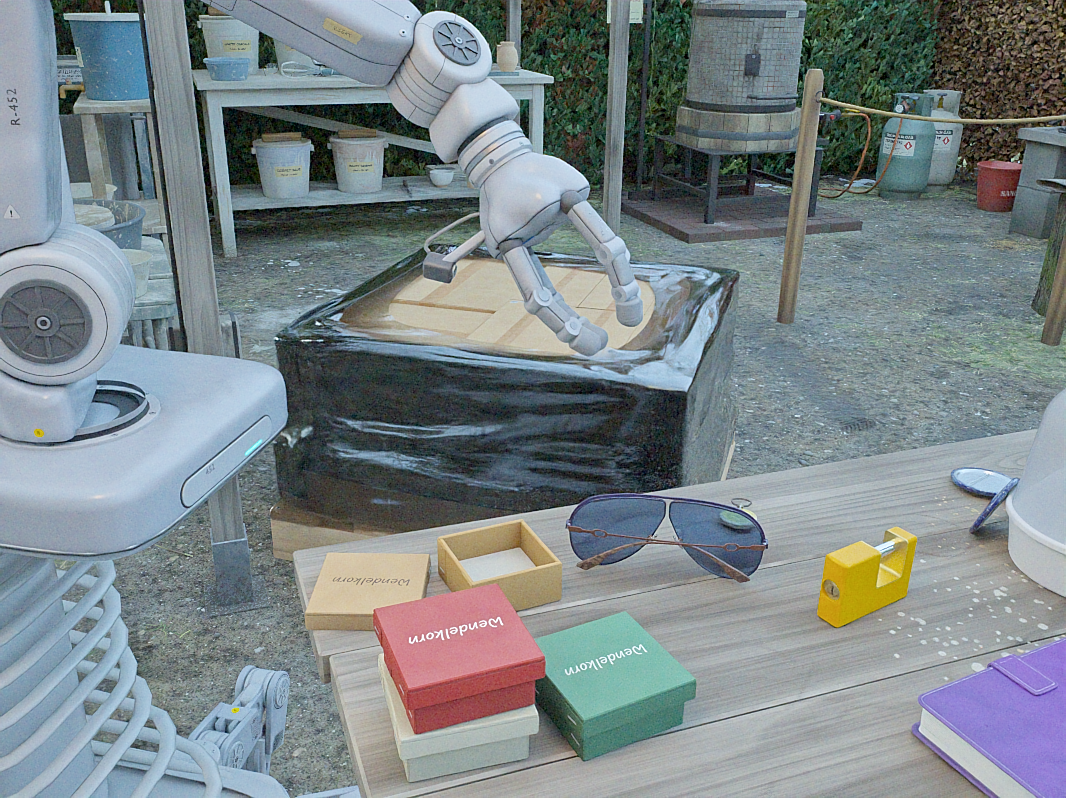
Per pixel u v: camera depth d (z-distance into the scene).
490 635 0.551
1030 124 5.795
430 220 5.248
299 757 1.613
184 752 1.166
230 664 1.829
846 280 4.282
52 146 0.783
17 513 0.769
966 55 6.217
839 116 5.386
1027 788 0.512
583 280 2.412
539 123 4.753
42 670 1.018
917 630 0.679
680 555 0.765
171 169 1.657
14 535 0.778
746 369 3.272
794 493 0.861
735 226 4.991
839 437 2.788
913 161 5.793
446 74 0.791
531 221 0.786
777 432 2.813
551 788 0.542
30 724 1.009
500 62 4.791
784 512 0.829
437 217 5.286
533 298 0.785
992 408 2.996
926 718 0.573
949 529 0.809
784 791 0.542
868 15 6.101
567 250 4.698
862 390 3.115
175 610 1.983
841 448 2.721
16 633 0.909
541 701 0.598
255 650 1.868
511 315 2.143
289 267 4.355
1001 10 5.882
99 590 1.031
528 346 1.965
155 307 2.412
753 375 3.223
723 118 4.956
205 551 2.188
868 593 0.685
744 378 3.197
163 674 1.800
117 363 0.997
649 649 0.599
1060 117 3.243
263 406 0.952
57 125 0.798
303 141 4.633
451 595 0.586
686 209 5.357
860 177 6.604
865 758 0.566
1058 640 0.627
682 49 5.771
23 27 0.716
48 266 0.766
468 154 0.808
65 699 1.006
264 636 1.908
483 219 0.825
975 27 6.095
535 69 5.528
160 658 1.843
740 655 0.651
